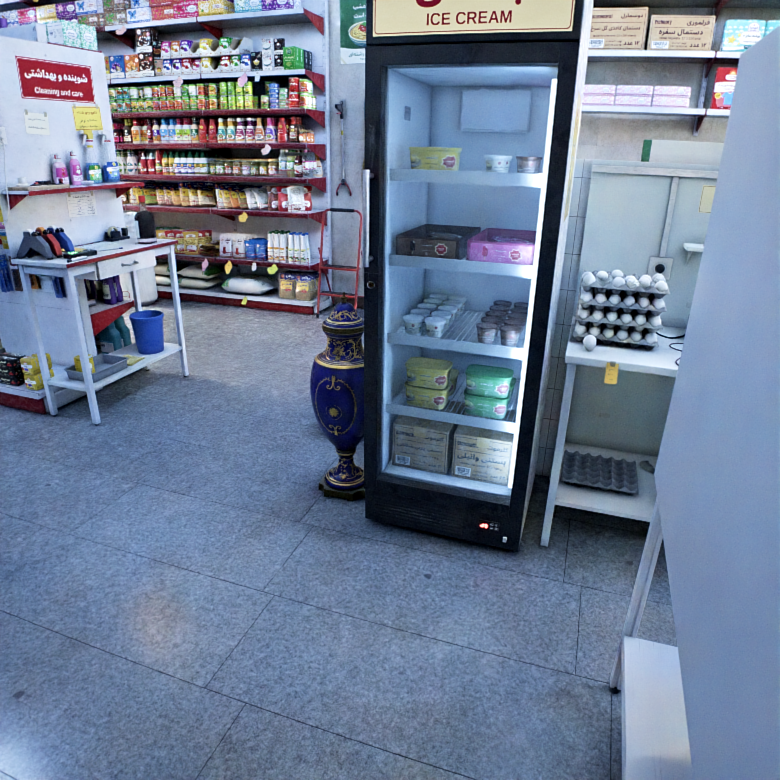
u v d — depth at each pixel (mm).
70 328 3449
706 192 2073
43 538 2214
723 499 782
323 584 2031
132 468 2727
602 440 2555
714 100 3760
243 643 1772
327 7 4635
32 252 2856
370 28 1651
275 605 1929
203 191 5338
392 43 1648
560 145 1602
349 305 2286
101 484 2589
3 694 1556
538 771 1405
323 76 4797
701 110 3793
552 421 2634
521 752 1454
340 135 5014
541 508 2495
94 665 1669
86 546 2180
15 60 2703
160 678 1638
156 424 3168
